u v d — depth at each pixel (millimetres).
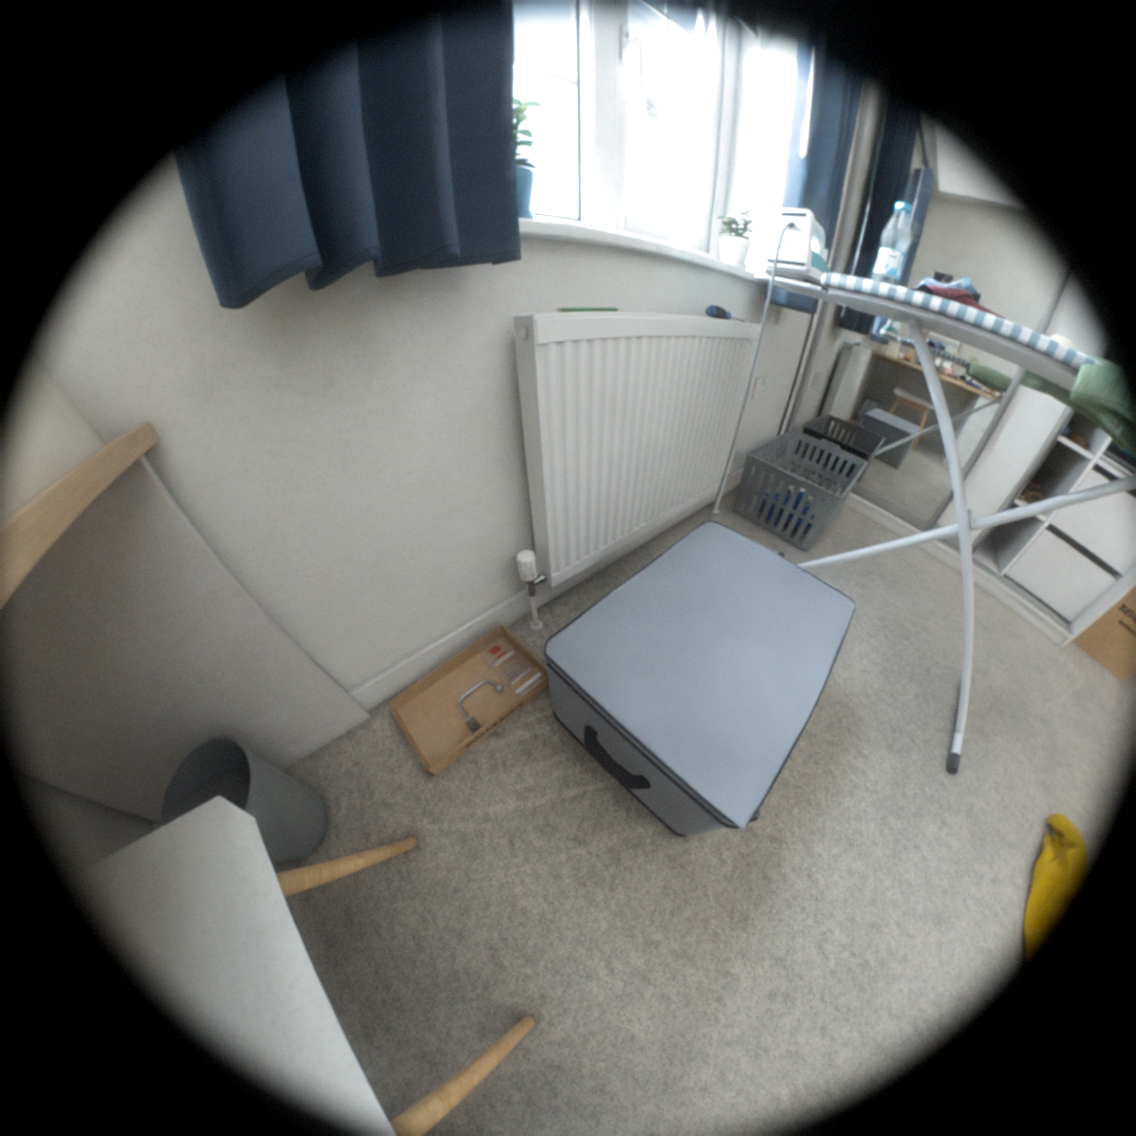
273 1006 111
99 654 257
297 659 525
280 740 578
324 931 400
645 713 470
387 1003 329
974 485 923
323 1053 99
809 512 1074
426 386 463
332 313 316
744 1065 249
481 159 237
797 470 1576
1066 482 636
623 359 563
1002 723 597
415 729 723
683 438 853
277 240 161
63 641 211
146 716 340
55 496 93
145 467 235
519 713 762
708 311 657
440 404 496
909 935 336
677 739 440
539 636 922
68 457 117
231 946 133
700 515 1338
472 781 647
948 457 448
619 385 597
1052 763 465
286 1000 118
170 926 124
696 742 436
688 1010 334
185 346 221
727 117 498
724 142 559
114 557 242
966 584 501
